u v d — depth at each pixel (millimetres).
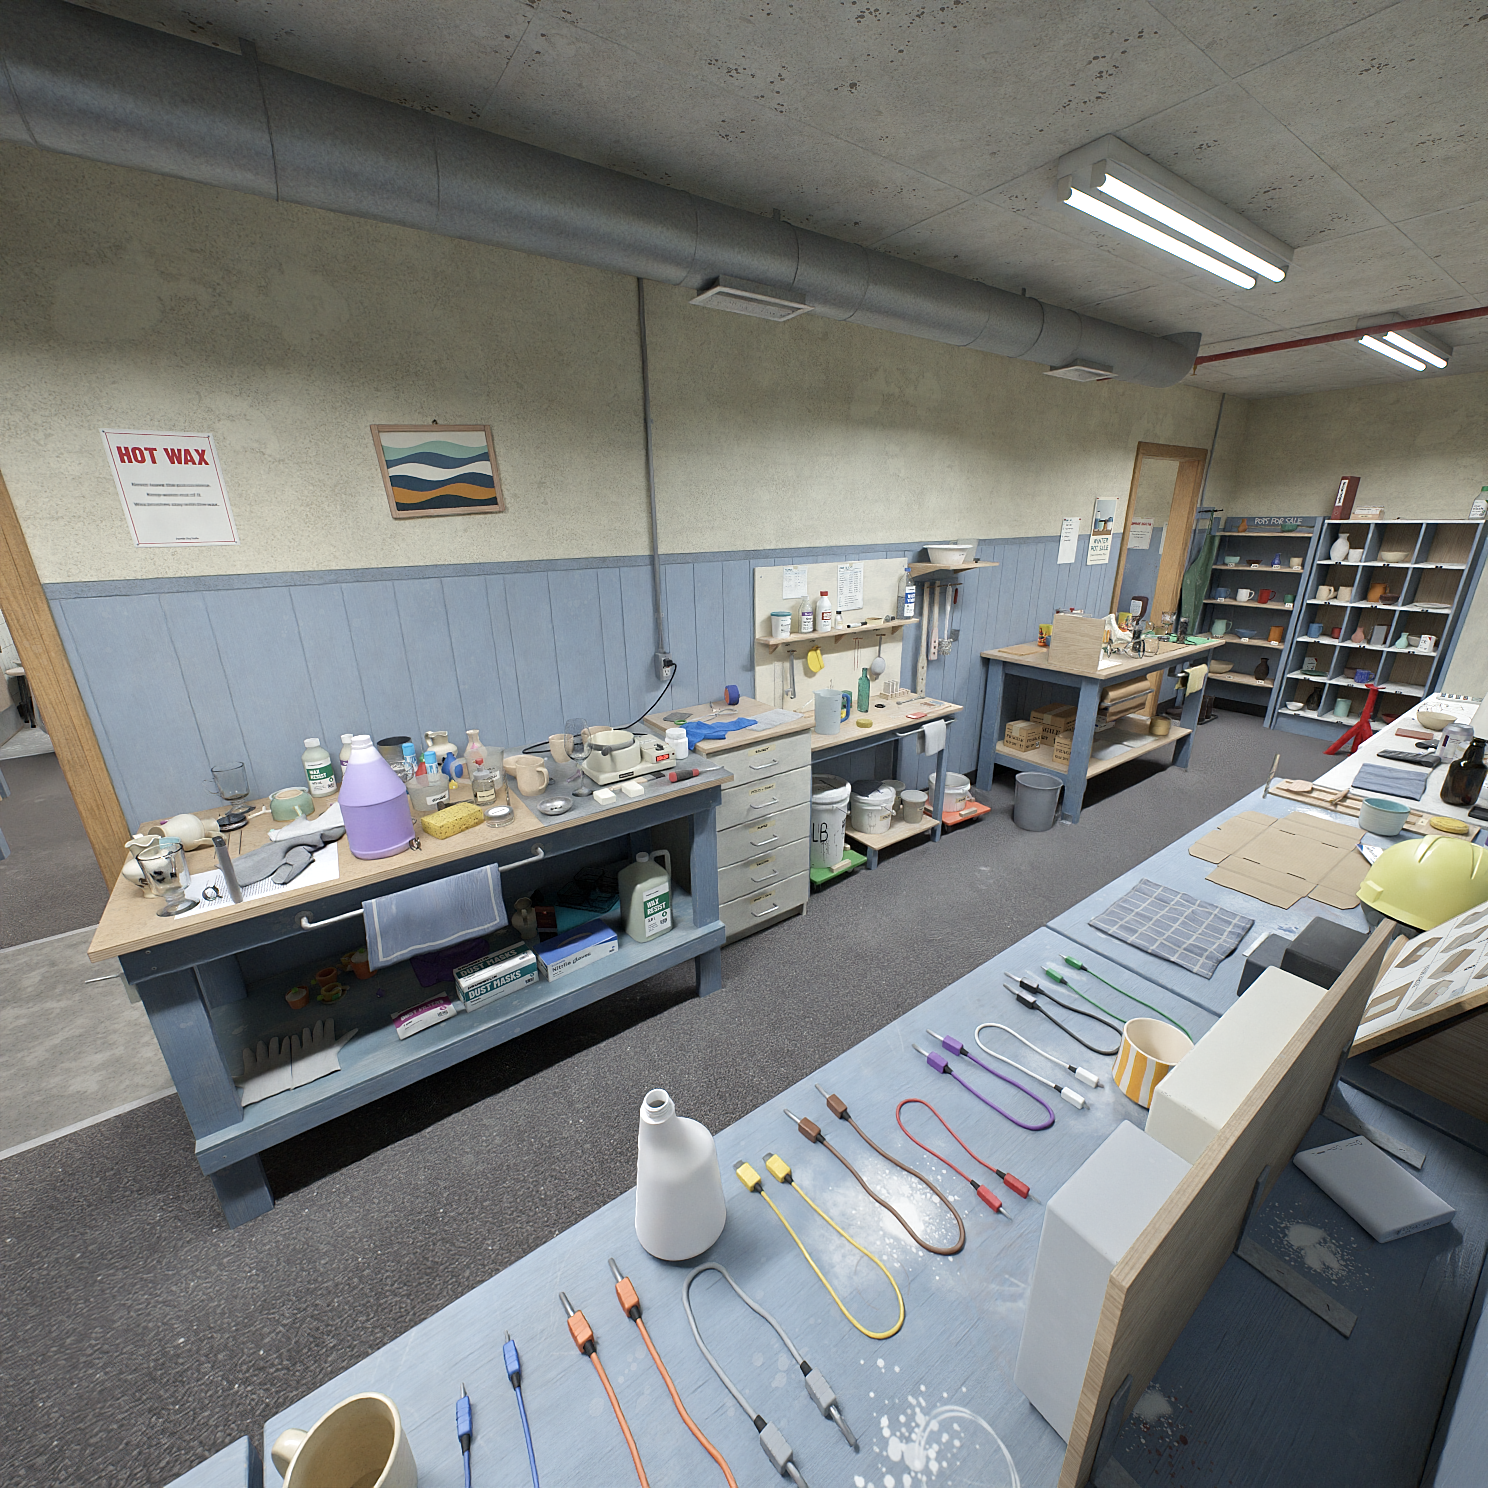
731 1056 2099
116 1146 1820
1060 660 3487
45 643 1581
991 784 4075
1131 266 2295
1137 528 5974
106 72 1026
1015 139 1509
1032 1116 865
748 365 2509
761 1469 548
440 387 1939
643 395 2300
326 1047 1754
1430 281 2488
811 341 2645
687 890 2617
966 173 1658
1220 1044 660
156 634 1710
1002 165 1622
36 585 1547
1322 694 5114
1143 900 1340
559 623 2334
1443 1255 699
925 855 3320
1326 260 2266
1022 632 4078
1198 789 4068
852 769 3467
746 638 2837
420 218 1353
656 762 2082
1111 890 1380
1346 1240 714
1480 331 3203
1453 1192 763
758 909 2632
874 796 3245
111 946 1268
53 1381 1322
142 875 1390
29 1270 1520
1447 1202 752
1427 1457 552
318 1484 512
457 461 2007
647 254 1604
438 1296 1459
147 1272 1513
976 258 2211
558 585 2297
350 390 1816
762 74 1277
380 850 1569
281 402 1737
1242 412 5085
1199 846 1550
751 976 2462
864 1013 2273
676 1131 674
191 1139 1838
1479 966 870
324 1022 1855
